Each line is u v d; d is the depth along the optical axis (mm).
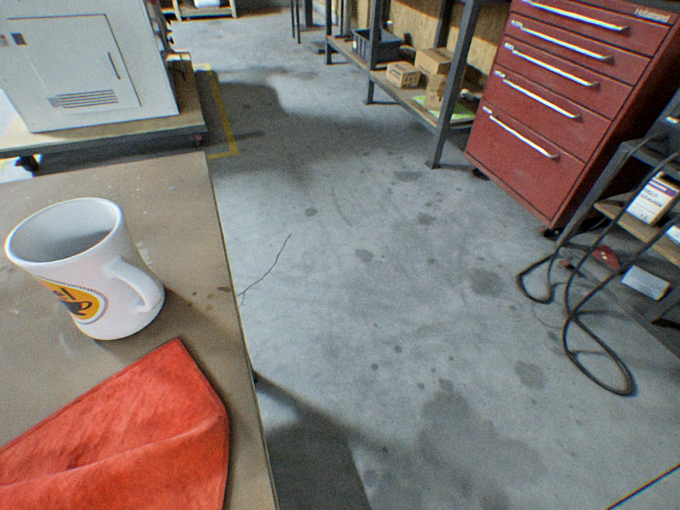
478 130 1796
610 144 1244
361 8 3680
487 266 1521
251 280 1429
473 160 1888
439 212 1779
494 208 1815
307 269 1480
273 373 1152
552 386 1147
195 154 613
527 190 1593
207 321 373
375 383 1138
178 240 460
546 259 1561
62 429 292
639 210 1184
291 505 903
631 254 1408
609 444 1027
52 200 512
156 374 328
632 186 1530
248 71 3141
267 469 278
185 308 384
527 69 1444
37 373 328
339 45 2950
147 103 2002
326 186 1913
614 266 1336
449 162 2127
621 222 1187
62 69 1749
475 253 1576
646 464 992
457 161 2137
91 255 280
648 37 1038
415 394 1116
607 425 1065
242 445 290
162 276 416
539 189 1530
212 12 4361
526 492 937
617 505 923
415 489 935
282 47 3675
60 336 356
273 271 1467
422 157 2160
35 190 527
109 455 279
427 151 2214
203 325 370
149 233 468
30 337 354
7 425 296
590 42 1192
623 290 1273
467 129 1976
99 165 1998
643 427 1063
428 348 1233
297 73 3140
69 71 1764
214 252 446
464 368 1183
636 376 1180
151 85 1948
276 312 1322
